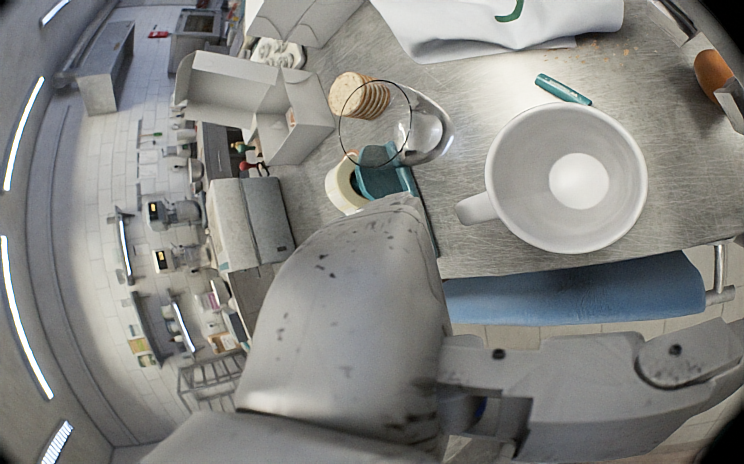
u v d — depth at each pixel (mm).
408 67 250
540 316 201
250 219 528
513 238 209
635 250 122
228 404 1865
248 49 641
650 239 110
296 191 527
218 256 601
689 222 80
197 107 398
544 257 188
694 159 67
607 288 162
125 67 1820
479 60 185
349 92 270
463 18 146
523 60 153
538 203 155
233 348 1966
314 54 386
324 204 450
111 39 1184
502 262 222
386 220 68
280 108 481
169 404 1547
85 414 943
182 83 325
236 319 1652
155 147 2053
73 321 1279
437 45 201
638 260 176
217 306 1999
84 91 1242
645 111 90
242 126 444
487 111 199
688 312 78
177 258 1650
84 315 1368
